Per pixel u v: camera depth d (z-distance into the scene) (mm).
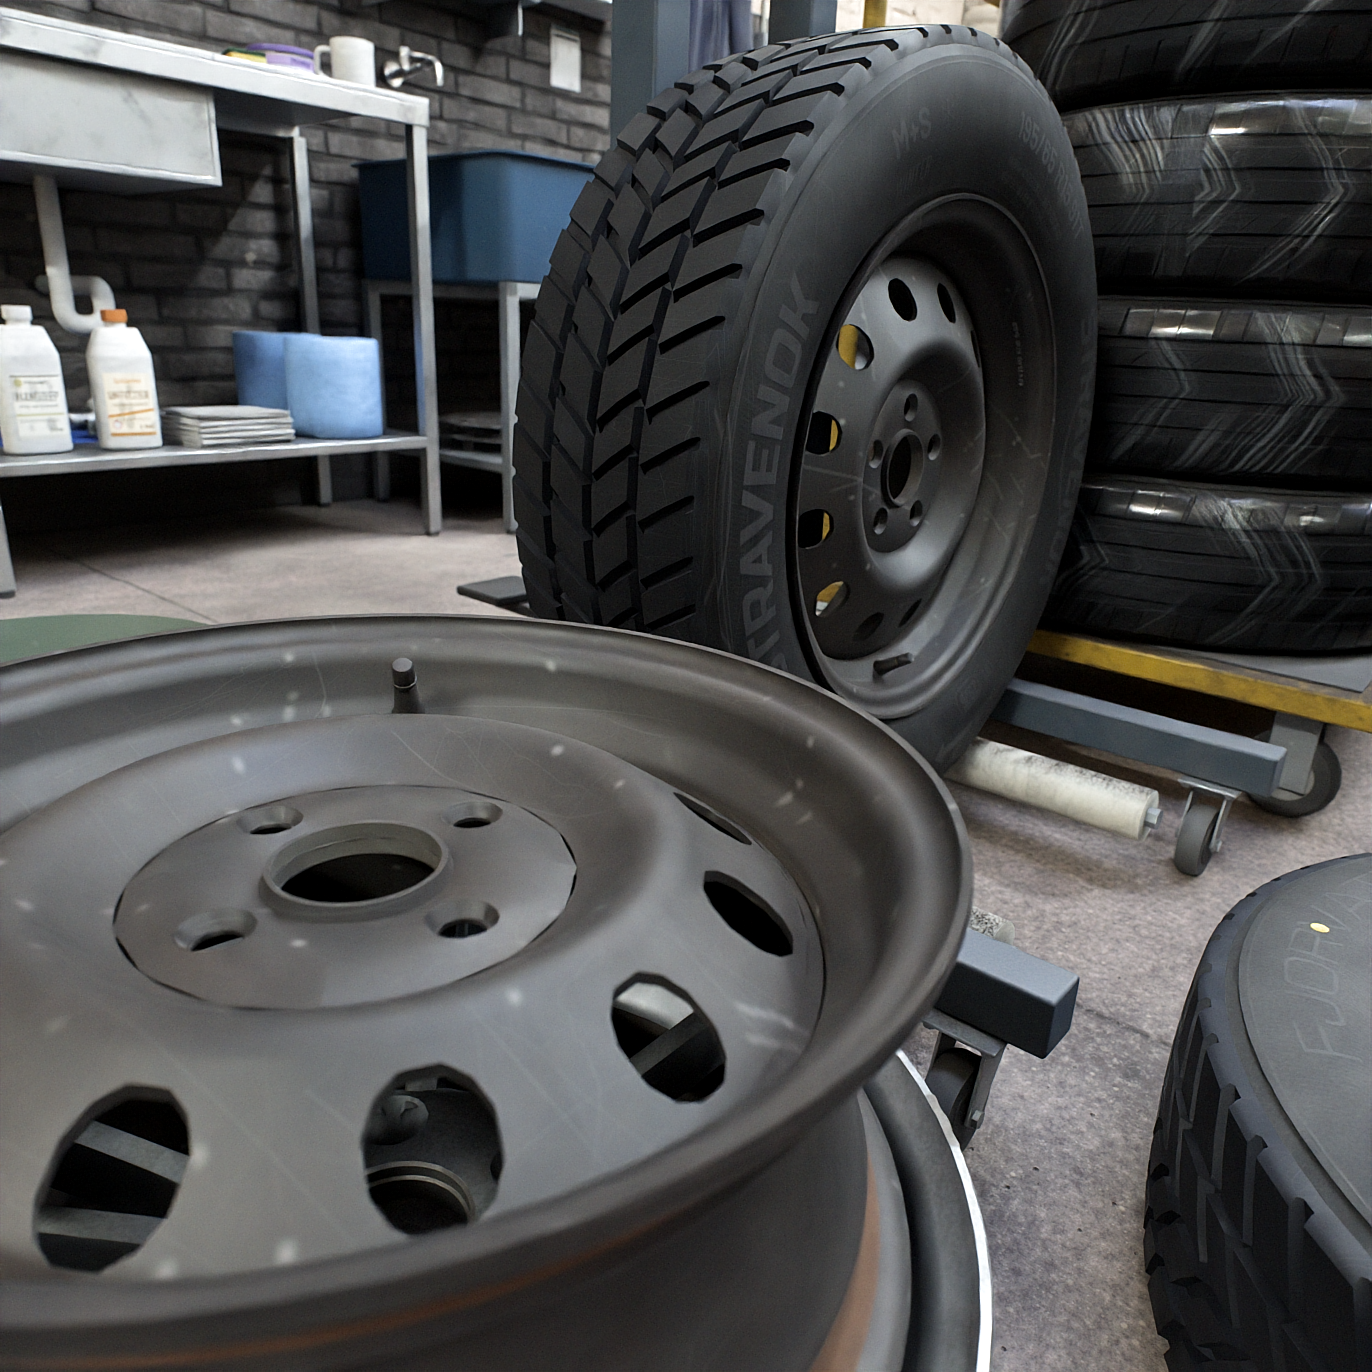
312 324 2492
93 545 2134
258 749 405
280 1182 225
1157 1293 526
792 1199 290
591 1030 265
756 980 309
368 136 2544
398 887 539
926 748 937
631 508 660
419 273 2166
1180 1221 518
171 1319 154
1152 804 962
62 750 425
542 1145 242
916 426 872
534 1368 229
